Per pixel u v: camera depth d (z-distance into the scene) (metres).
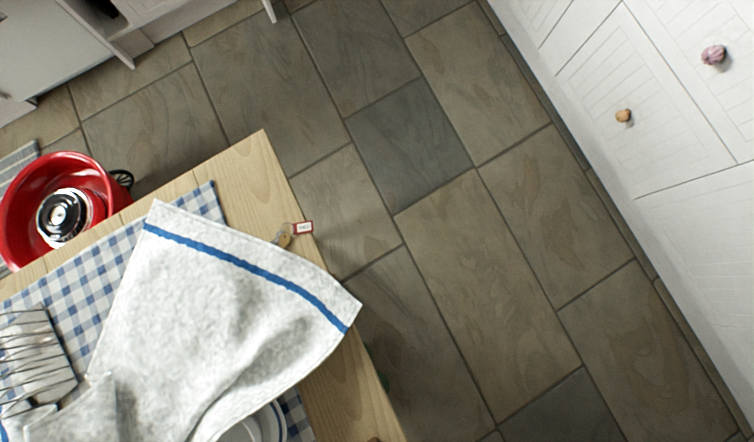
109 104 1.500
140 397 0.564
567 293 1.341
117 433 0.547
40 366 0.575
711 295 1.118
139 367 0.562
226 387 0.542
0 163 1.442
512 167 1.434
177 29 1.545
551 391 1.278
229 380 0.543
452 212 1.402
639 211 1.302
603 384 1.281
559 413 1.264
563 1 1.149
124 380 0.572
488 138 1.457
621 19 0.996
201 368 0.559
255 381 0.559
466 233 1.386
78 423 0.505
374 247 1.378
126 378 0.572
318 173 1.435
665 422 1.256
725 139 0.884
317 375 0.579
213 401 0.548
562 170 1.431
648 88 1.013
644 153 1.120
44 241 1.168
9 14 1.113
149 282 0.583
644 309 1.328
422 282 1.353
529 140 1.455
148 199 0.636
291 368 0.564
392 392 1.282
